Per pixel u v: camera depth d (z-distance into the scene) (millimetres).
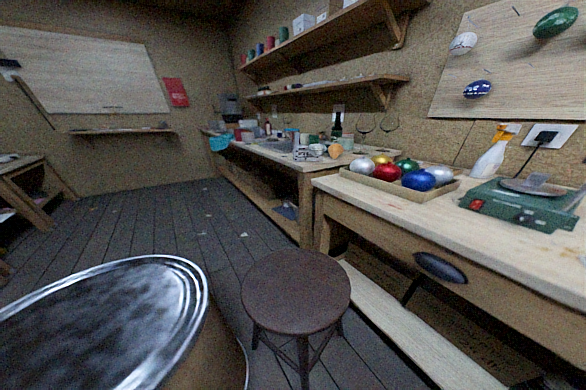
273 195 1695
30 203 1499
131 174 2318
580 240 340
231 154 2826
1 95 1584
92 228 1611
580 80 501
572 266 282
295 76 1444
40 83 1637
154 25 1820
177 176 2596
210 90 2303
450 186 519
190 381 369
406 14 745
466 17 625
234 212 1867
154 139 2261
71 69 1684
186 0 1663
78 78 1728
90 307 401
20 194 1447
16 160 1620
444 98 746
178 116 2269
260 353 774
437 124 807
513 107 611
